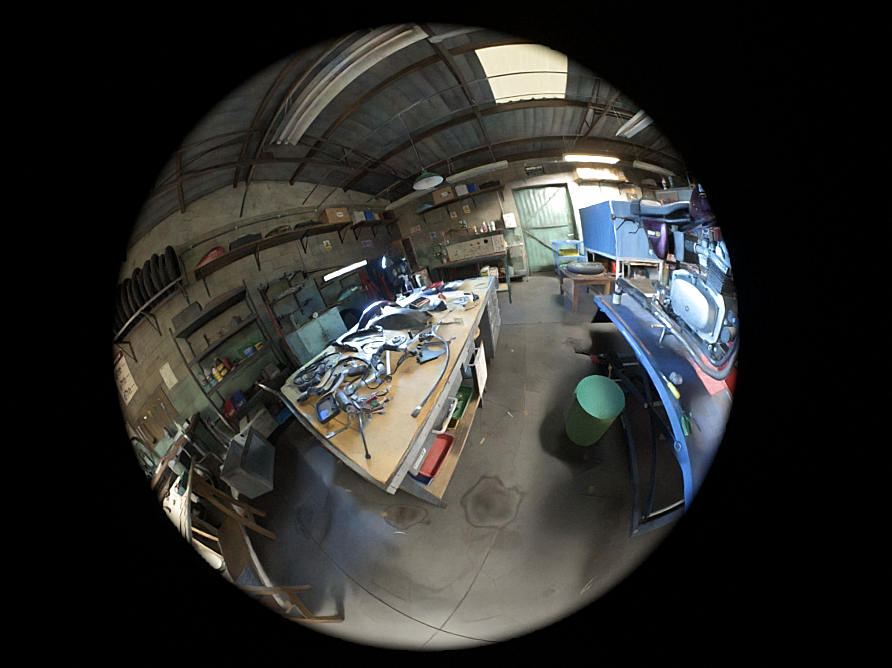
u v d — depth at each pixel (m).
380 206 3.951
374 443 0.436
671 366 0.265
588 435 0.592
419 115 1.236
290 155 1.202
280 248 1.993
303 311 2.447
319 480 0.930
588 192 1.930
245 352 1.271
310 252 2.494
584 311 1.779
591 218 1.532
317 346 2.127
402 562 0.388
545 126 1.107
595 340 1.291
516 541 0.373
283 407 1.569
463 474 0.830
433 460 0.767
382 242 4.063
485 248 2.703
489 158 2.577
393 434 0.451
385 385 0.672
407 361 0.782
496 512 0.560
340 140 1.395
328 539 0.491
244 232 1.386
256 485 0.690
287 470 1.009
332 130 1.061
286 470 1.008
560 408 0.944
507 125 1.368
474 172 2.300
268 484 0.783
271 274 1.931
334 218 2.458
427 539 0.510
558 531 0.317
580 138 0.968
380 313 1.486
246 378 1.590
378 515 0.675
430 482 0.693
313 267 2.584
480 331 1.484
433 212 4.019
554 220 2.973
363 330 1.301
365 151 1.886
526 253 3.562
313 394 0.724
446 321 1.038
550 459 0.692
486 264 4.243
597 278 1.441
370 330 1.270
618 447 0.479
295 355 1.728
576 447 0.662
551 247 3.387
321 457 1.143
